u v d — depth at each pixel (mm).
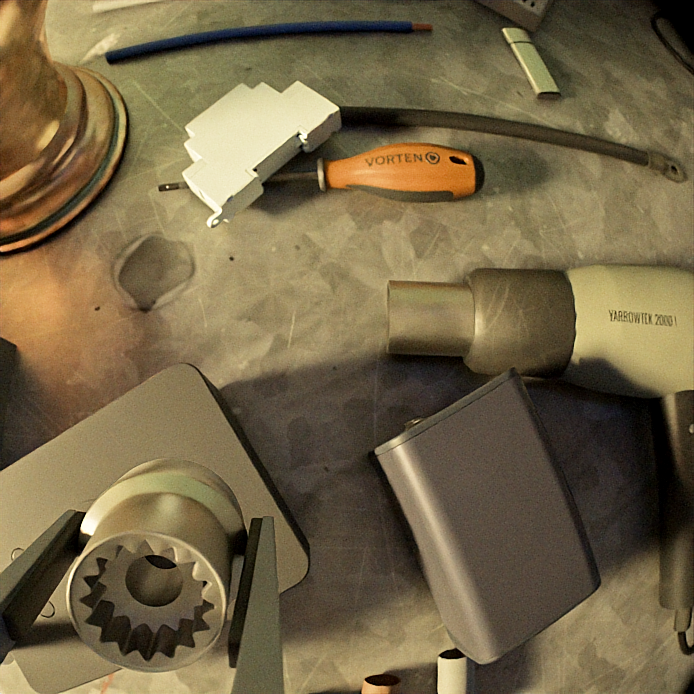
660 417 190
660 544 191
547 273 209
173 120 325
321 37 316
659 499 193
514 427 173
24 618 73
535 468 167
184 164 316
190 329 293
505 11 283
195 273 299
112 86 337
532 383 244
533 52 270
